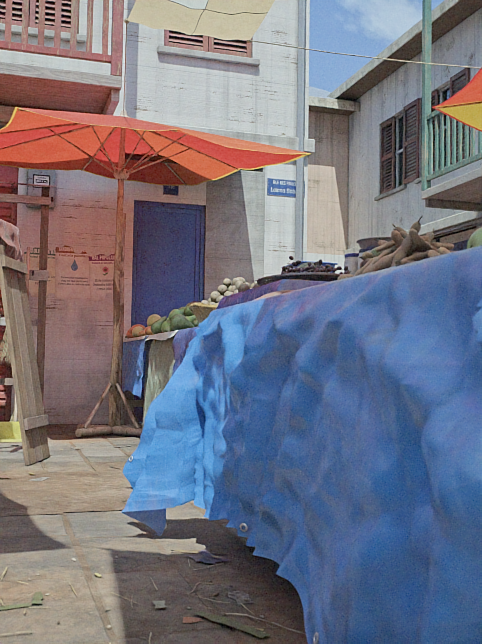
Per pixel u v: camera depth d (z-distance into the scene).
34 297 6.952
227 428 2.083
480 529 0.914
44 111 4.795
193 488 2.437
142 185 7.284
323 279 2.998
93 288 7.107
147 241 7.336
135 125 5.208
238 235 7.543
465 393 1.003
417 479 1.126
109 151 6.515
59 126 5.715
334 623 1.260
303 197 7.686
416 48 11.687
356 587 1.191
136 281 7.278
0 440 5.424
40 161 6.516
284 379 1.739
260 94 7.671
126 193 7.236
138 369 5.615
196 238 7.467
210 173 6.677
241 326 2.124
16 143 5.993
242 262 7.543
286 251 7.683
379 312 1.307
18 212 6.941
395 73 12.586
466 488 0.915
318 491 1.458
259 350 1.809
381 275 1.347
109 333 7.136
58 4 6.357
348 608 1.212
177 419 2.449
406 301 1.229
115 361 5.995
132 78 7.297
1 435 5.489
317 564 1.451
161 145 6.353
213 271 7.453
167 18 4.399
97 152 6.496
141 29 7.342
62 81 6.324
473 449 0.927
